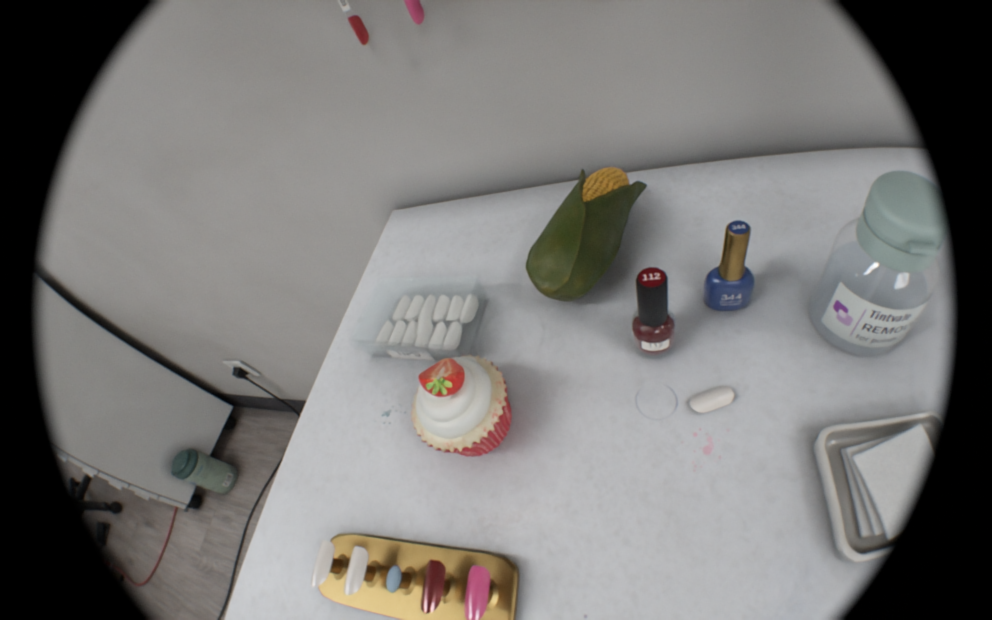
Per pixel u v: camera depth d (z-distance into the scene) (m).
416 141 0.426
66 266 0.846
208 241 0.648
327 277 0.675
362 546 0.260
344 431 0.330
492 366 0.273
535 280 0.302
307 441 0.336
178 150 0.485
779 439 0.222
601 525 0.229
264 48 0.359
